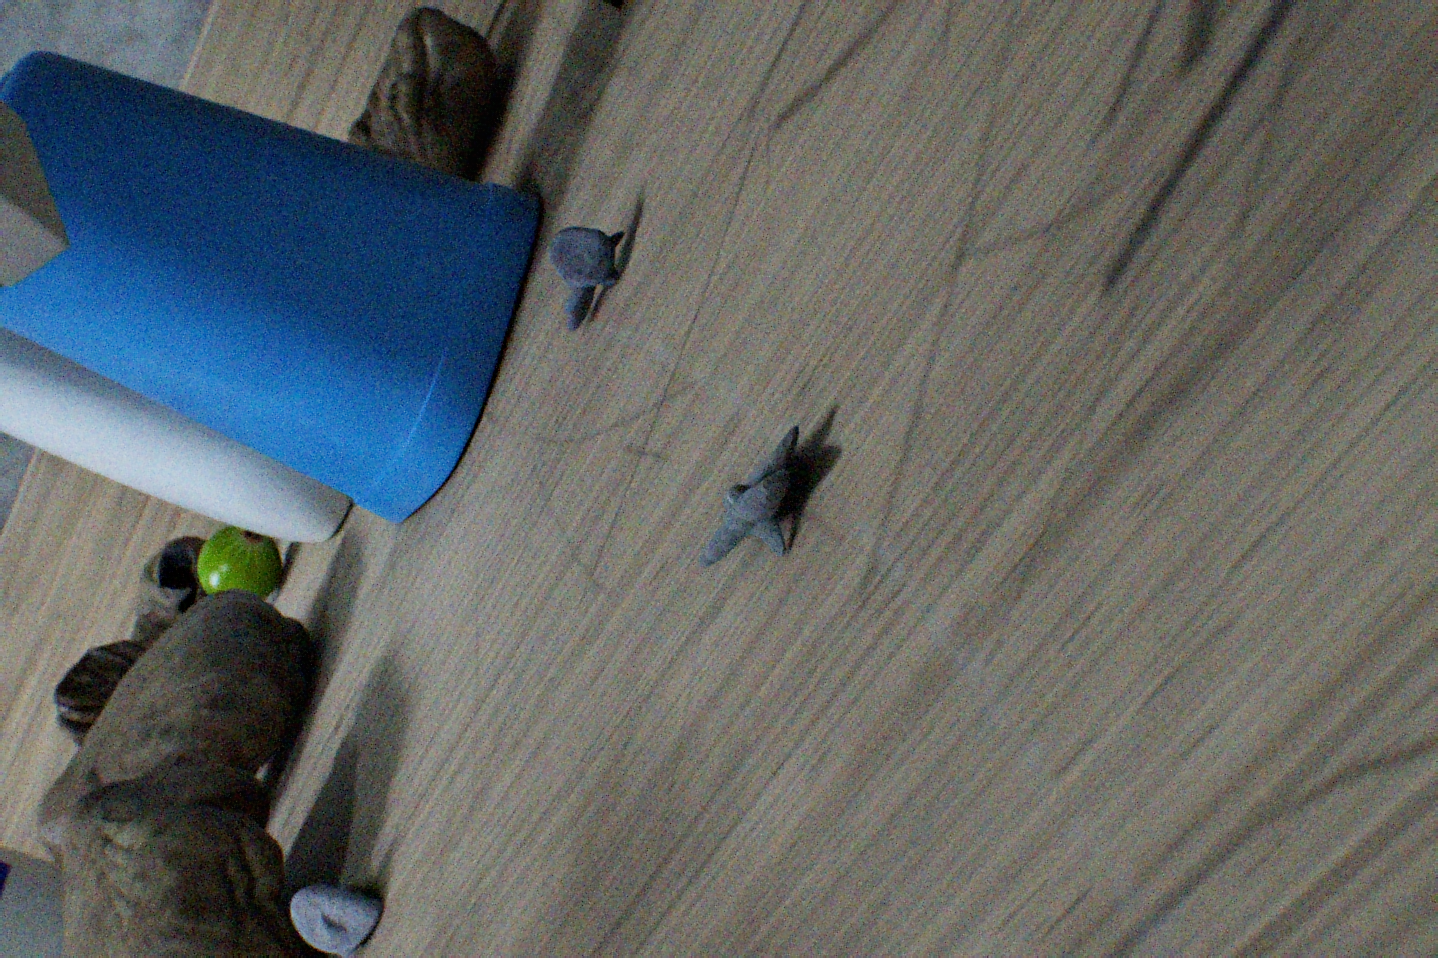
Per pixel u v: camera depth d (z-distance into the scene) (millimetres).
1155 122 182
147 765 455
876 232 237
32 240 169
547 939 255
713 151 318
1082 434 173
